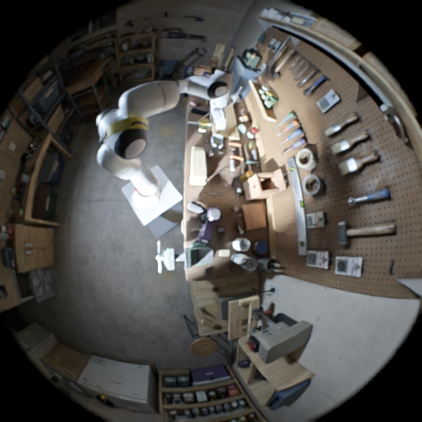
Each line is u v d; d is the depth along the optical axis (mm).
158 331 1466
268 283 1022
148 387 739
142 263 1588
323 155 523
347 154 385
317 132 524
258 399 352
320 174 563
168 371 1284
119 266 1503
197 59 1737
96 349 1074
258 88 872
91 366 675
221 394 858
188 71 1963
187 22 675
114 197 1605
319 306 520
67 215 1370
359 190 356
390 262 187
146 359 1295
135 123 276
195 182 917
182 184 1854
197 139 1012
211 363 1520
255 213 1015
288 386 281
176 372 1287
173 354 1429
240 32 839
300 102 566
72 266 1293
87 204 1486
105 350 1130
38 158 692
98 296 1340
